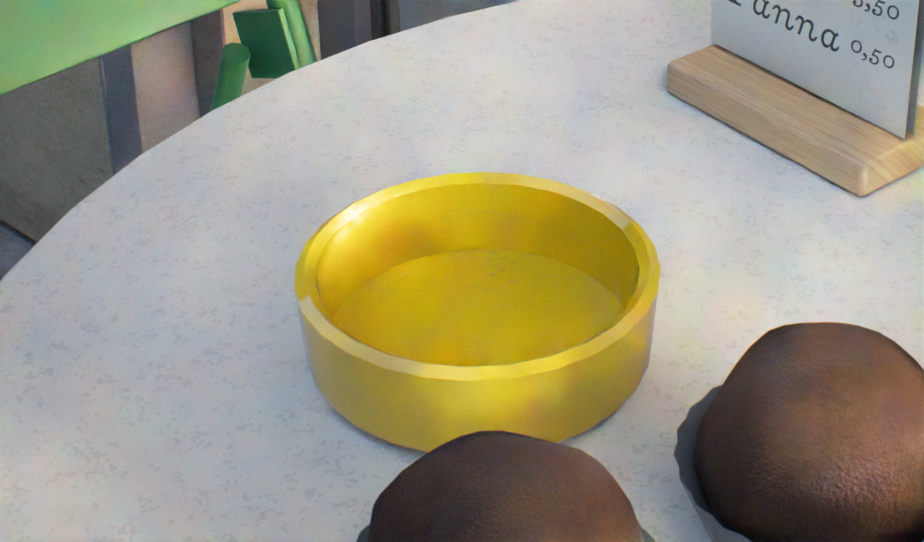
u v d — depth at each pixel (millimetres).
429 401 442
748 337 507
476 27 696
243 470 451
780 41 620
